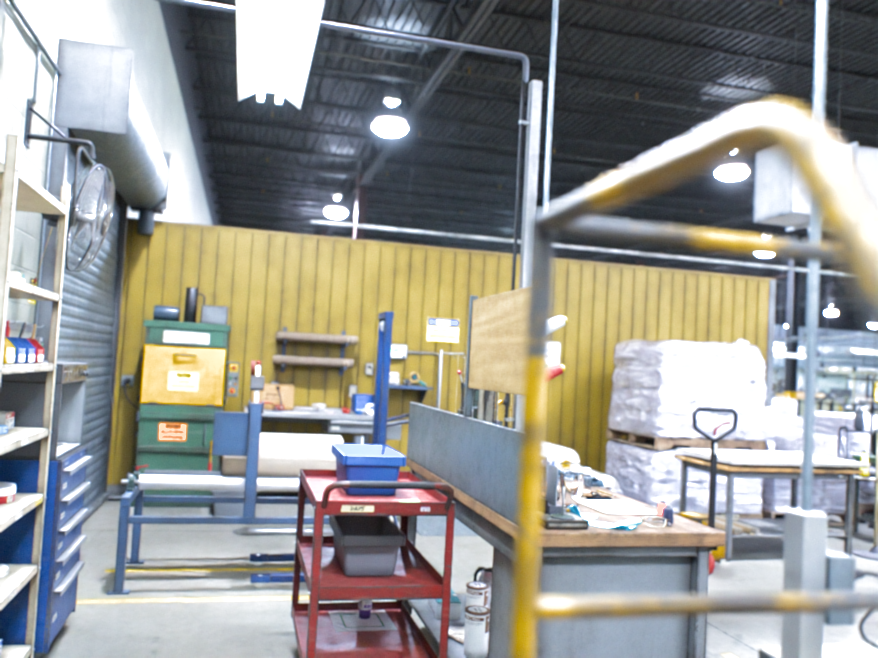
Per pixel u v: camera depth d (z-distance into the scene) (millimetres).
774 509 7767
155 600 4276
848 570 1315
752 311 9128
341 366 7712
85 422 6060
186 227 7589
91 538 5588
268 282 7765
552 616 753
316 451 4852
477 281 8305
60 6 4769
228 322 7656
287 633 3876
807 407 1341
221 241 7666
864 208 366
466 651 3191
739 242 816
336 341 7699
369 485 2873
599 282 8656
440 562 5457
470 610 3210
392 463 3325
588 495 3118
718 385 7500
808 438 1337
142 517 4392
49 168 4654
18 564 3236
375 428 5180
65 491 3421
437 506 3027
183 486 4645
